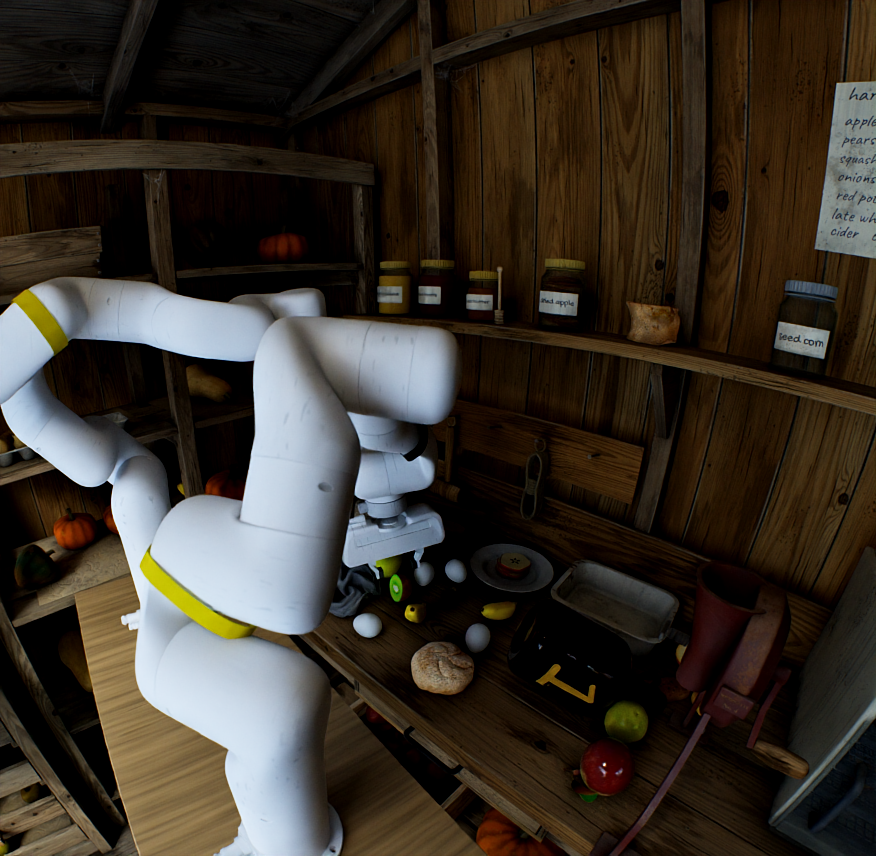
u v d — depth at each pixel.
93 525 1.156
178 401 0.969
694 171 0.528
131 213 1.131
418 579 0.944
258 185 1.324
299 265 1.037
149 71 0.889
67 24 0.658
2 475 0.790
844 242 0.422
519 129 0.781
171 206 1.191
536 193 0.818
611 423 0.866
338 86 1.095
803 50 0.354
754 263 0.546
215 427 1.536
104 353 1.230
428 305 0.937
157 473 0.738
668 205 0.628
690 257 0.591
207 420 1.030
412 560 0.898
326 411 0.328
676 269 0.659
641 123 0.596
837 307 0.462
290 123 1.221
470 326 0.818
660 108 0.558
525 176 0.819
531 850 0.831
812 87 0.369
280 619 0.326
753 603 0.347
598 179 0.705
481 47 0.705
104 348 1.225
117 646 0.790
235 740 0.318
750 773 0.459
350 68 0.998
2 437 0.823
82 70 0.804
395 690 0.712
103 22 0.689
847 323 0.457
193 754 0.588
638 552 0.820
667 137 0.573
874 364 0.440
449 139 0.905
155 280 0.850
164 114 1.018
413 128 0.977
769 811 0.402
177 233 1.233
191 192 1.209
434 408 0.369
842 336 0.469
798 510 0.595
